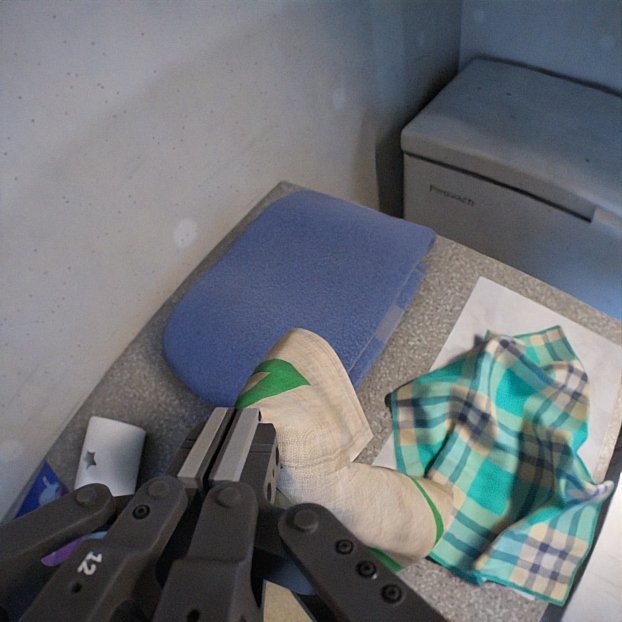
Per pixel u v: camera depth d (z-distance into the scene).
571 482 0.229
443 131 0.638
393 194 0.993
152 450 0.365
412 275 0.386
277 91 0.457
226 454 0.085
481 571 0.230
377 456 0.319
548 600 0.214
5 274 0.270
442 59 0.841
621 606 0.214
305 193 0.471
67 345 0.368
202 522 0.062
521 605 0.219
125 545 0.053
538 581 0.225
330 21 0.454
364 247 0.378
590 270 0.605
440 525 0.239
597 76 0.695
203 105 0.375
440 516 0.243
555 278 0.694
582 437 0.253
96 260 0.359
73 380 0.394
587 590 0.233
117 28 0.244
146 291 0.444
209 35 0.325
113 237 0.365
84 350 0.393
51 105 0.237
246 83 0.406
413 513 0.205
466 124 0.640
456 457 0.290
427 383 0.318
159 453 0.362
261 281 0.381
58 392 0.379
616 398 0.287
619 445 0.312
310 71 0.485
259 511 0.071
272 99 0.458
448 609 0.234
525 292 0.372
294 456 0.117
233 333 0.339
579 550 0.225
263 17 0.364
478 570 0.230
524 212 0.623
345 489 0.150
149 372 0.420
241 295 0.366
